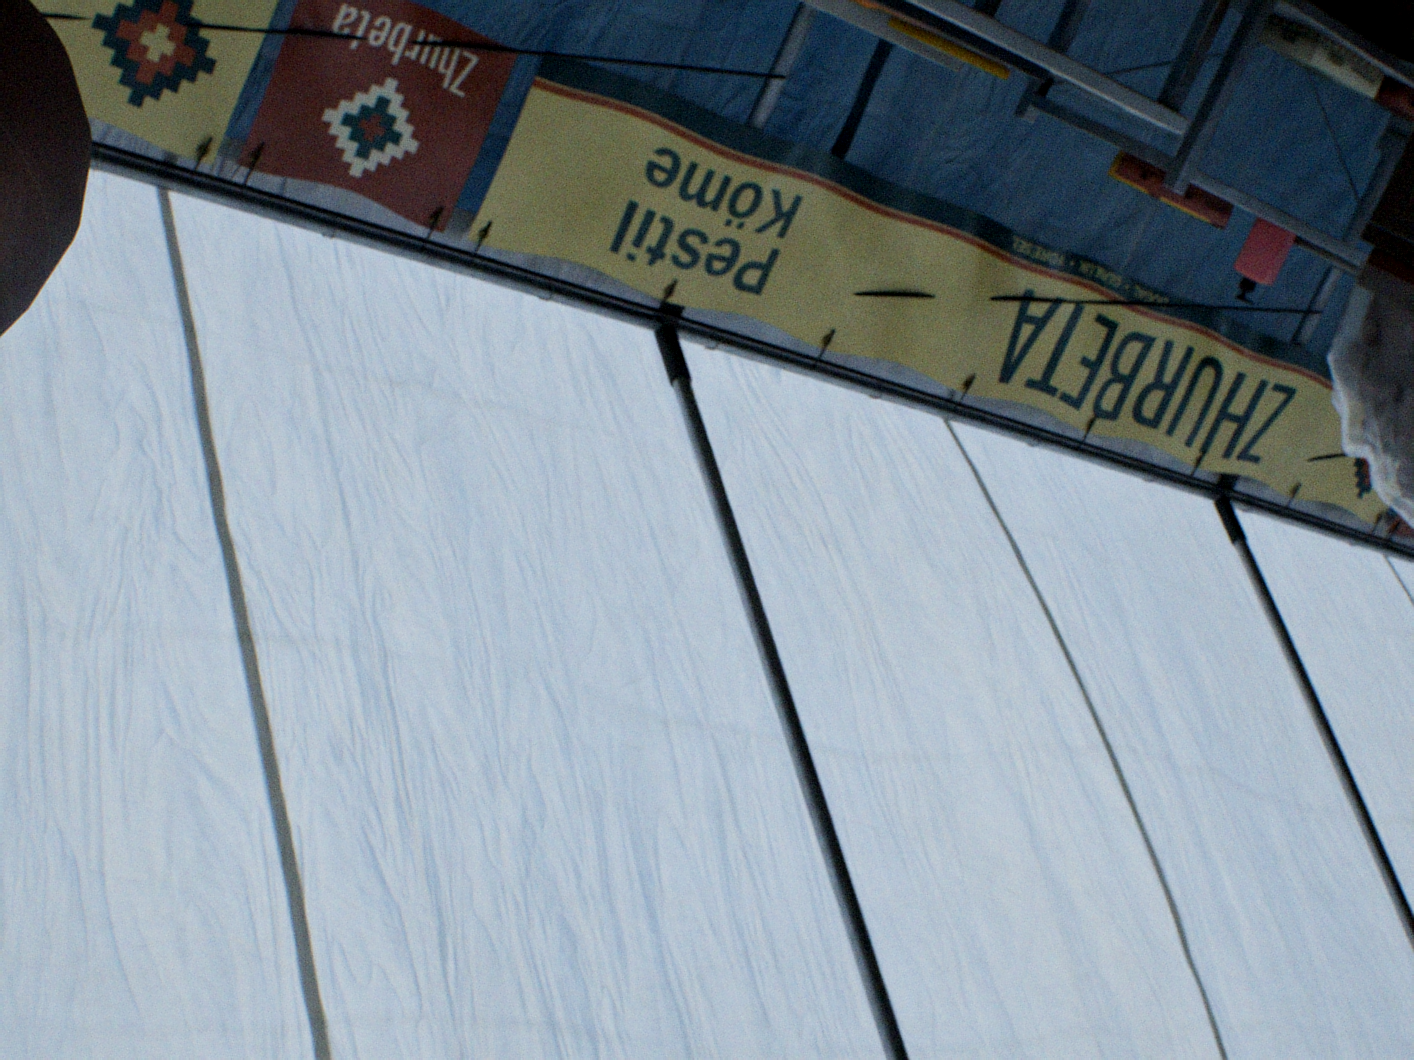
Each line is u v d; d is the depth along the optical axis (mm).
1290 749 5134
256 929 2845
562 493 3865
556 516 3814
